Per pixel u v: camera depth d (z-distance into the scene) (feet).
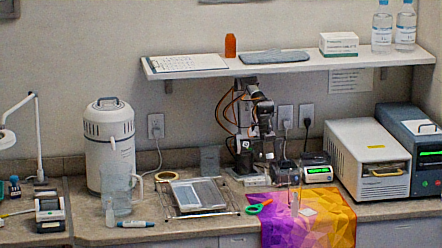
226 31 14.132
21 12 13.454
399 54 14.171
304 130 14.921
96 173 13.551
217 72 13.444
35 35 13.601
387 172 13.345
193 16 13.958
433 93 14.220
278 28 14.274
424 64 14.471
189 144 14.624
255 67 13.571
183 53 14.118
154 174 14.408
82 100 14.059
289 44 14.393
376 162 13.265
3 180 14.168
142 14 13.800
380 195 13.462
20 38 13.574
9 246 12.449
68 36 13.698
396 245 13.523
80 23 13.669
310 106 14.768
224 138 14.704
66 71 13.865
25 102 13.461
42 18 13.539
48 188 13.798
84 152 14.337
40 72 13.796
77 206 13.392
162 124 14.394
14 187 13.569
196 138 14.613
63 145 14.236
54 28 13.620
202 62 13.716
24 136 14.072
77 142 14.263
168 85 14.212
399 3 14.516
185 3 13.869
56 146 14.220
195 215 13.144
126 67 14.020
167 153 14.525
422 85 14.598
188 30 14.014
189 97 14.368
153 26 13.892
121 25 13.795
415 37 14.736
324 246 13.201
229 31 14.141
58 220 12.703
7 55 13.620
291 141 14.861
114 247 12.678
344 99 14.876
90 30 13.731
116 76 14.037
